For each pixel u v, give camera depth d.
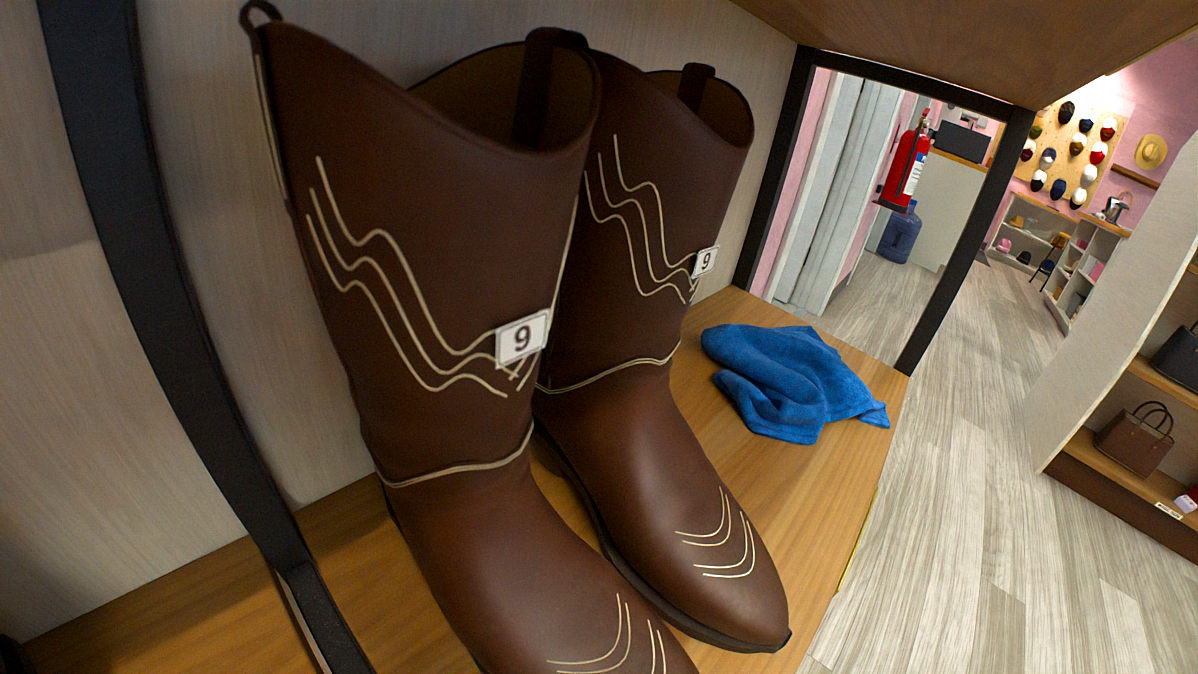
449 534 0.192
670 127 0.177
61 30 0.082
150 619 0.183
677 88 0.261
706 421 0.453
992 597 0.769
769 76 0.533
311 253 0.129
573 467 0.316
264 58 0.096
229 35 0.143
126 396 0.167
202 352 0.173
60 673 0.135
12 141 0.094
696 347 0.573
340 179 0.102
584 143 0.127
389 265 0.116
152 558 0.201
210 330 0.194
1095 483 1.028
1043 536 0.924
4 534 0.124
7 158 0.094
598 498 0.294
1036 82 0.268
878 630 0.720
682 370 0.525
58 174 0.112
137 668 0.157
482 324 0.134
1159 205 0.924
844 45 0.453
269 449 0.251
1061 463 1.113
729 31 0.420
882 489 1.071
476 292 0.125
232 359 0.211
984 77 0.335
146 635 0.174
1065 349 1.337
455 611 0.190
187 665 0.171
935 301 0.536
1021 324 2.444
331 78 0.086
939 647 0.675
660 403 0.283
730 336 0.527
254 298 0.208
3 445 0.119
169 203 0.155
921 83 0.463
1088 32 0.142
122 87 0.106
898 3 0.236
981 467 1.174
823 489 0.387
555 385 0.297
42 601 0.145
